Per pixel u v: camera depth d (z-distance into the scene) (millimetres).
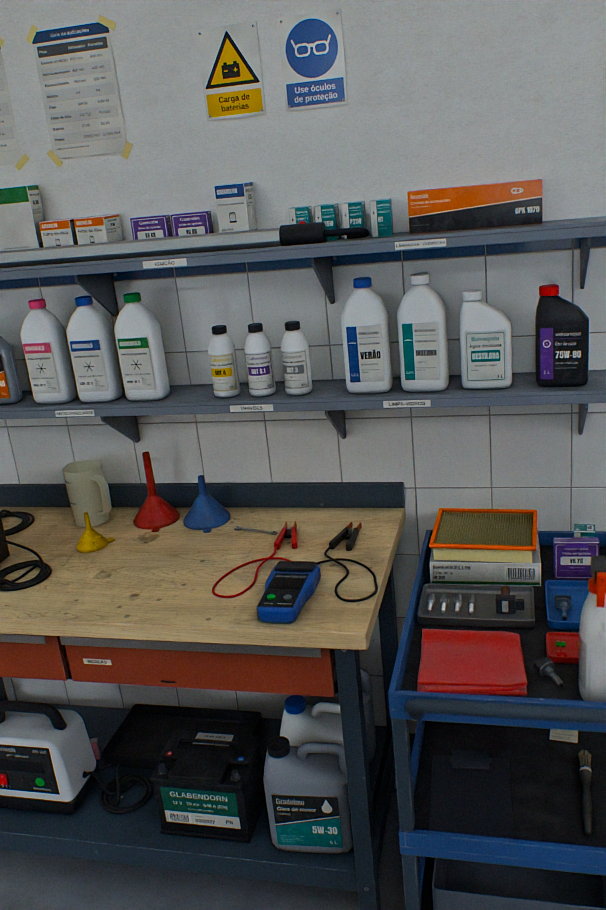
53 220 2156
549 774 1794
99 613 1871
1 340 2249
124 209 2175
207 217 2063
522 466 2165
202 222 2070
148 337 2109
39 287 2309
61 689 2794
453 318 2076
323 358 2189
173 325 2254
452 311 2071
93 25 2032
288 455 2307
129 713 2595
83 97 2097
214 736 2211
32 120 2150
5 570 2120
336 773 1996
